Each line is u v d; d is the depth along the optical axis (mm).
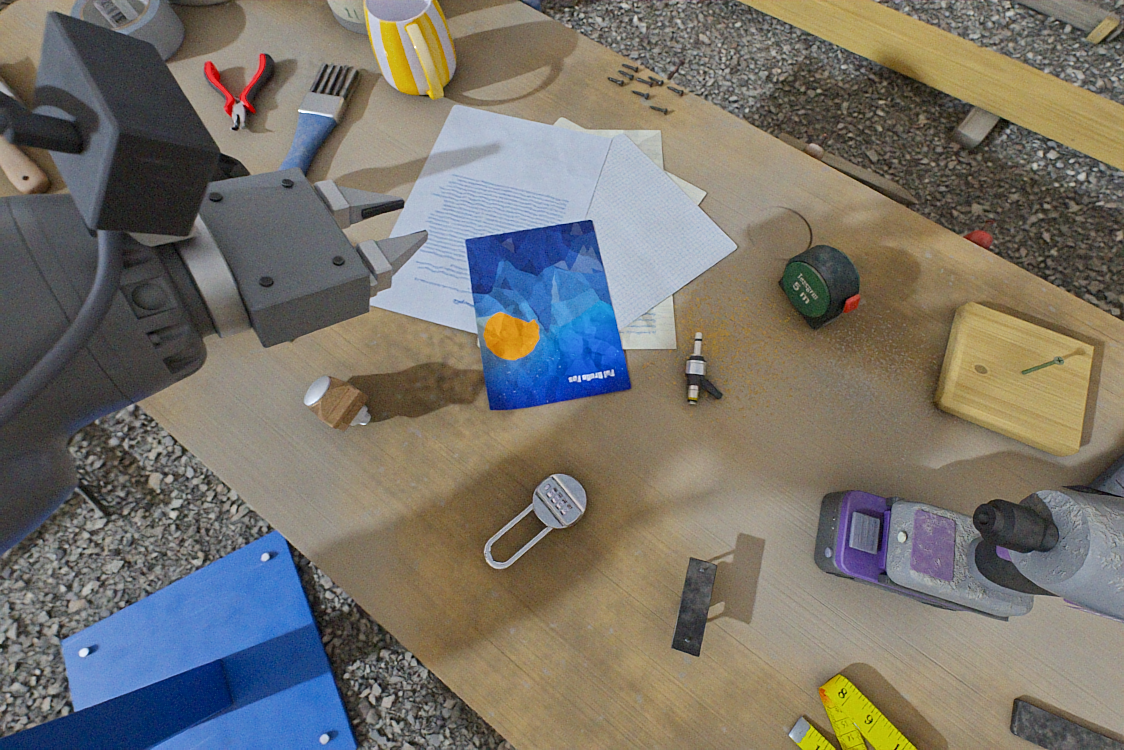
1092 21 1724
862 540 425
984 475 499
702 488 497
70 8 715
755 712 436
